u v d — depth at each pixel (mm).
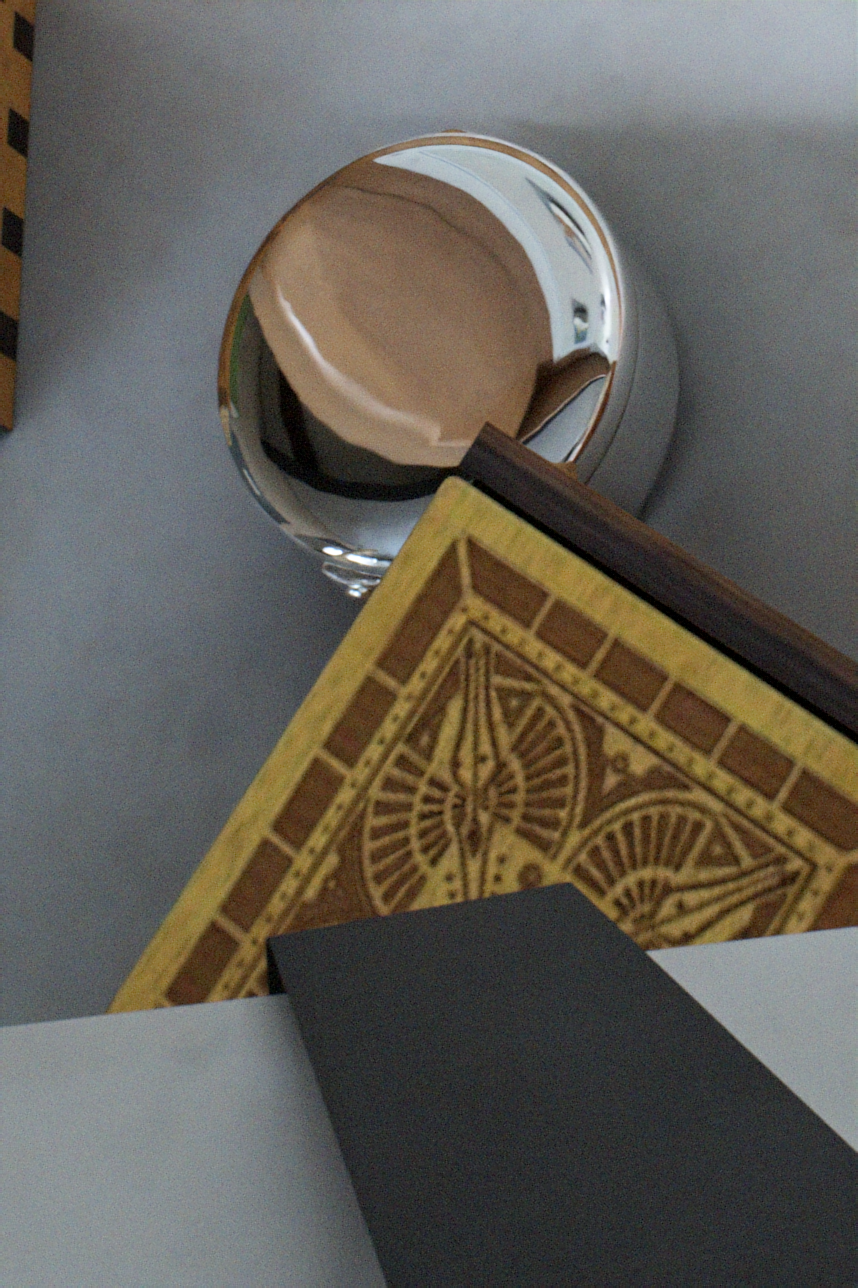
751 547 215
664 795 169
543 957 64
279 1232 56
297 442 210
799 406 218
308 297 215
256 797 180
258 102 250
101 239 251
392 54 247
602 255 208
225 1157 59
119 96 256
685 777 169
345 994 63
